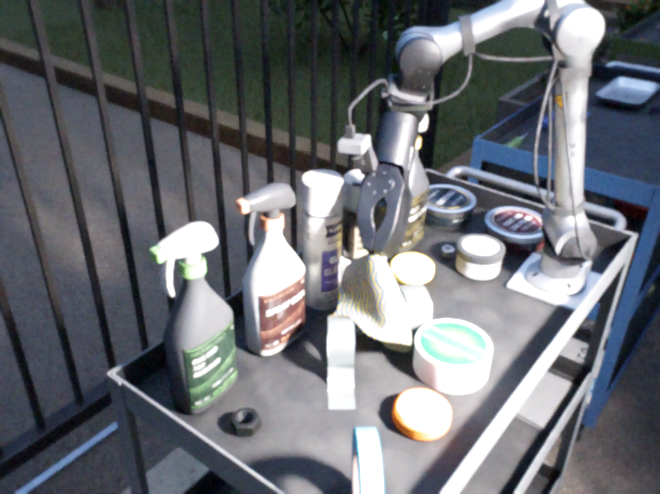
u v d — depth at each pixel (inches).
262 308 37.33
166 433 33.89
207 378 34.47
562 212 42.60
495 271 46.79
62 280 100.80
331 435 34.37
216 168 74.32
